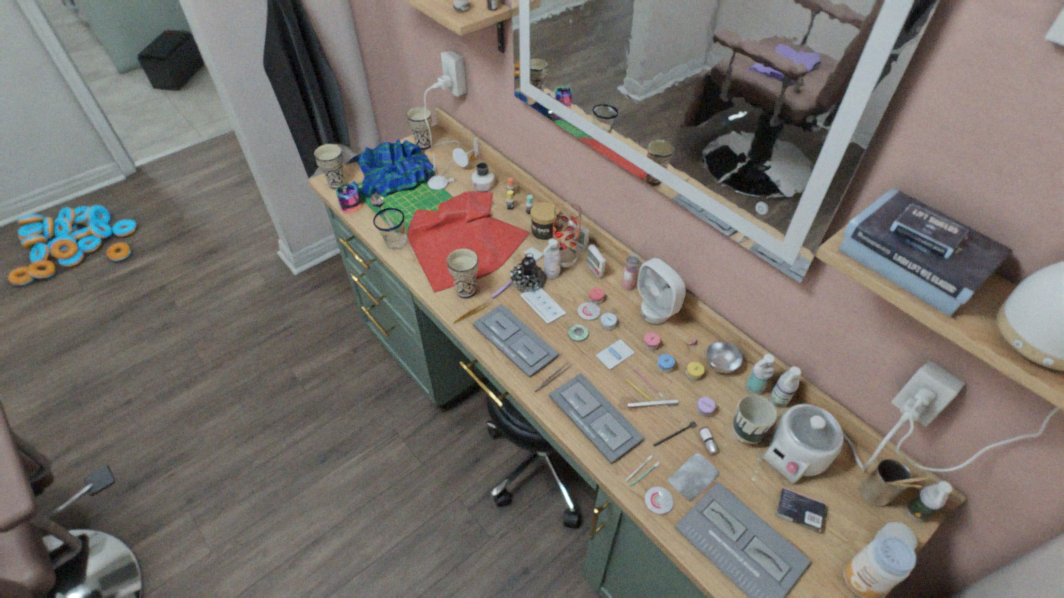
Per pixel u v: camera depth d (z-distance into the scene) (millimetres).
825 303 1243
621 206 1596
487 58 1729
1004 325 854
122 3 3666
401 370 2430
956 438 1163
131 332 2540
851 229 943
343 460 2179
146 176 3205
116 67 3836
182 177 3202
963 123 888
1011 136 850
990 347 860
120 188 3139
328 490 2106
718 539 1202
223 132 3462
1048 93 795
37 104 2787
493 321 1546
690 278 1528
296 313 2615
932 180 961
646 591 1504
